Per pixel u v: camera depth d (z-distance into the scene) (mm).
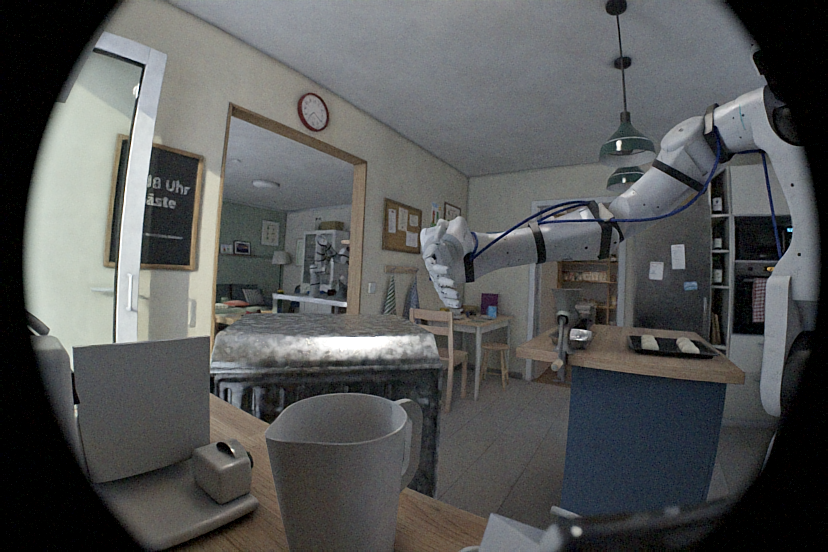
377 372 1138
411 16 1694
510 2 1552
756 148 532
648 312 2831
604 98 2371
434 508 382
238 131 3268
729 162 3036
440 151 3673
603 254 725
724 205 2747
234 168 4543
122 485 317
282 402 1033
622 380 1264
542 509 1661
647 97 2282
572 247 717
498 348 3633
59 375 212
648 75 2019
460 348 4458
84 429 280
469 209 4533
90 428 285
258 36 1849
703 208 2640
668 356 1235
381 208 3035
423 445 1163
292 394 1042
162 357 354
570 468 1338
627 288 3509
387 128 3087
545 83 2255
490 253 732
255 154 3960
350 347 1122
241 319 1343
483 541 184
